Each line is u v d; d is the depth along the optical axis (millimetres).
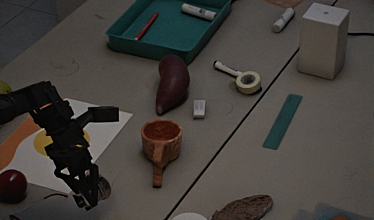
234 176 1876
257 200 1796
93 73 2195
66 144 1595
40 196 1825
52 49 2286
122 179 1868
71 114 1603
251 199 1797
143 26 2373
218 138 1982
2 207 1799
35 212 1786
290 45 2299
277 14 2430
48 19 3920
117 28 2306
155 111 2065
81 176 1654
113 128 2010
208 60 2242
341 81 2164
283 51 2276
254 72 2131
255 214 1760
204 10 2390
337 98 2106
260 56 2257
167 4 2470
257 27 2374
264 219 1768
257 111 2064
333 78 2163
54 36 2339
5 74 2193
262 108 2074
